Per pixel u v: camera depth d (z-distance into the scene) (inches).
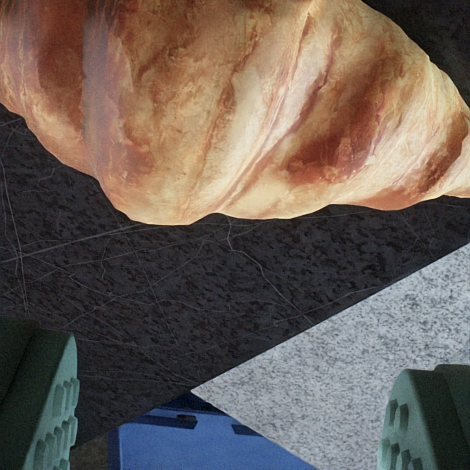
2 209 10.23
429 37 8.44
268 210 8.23
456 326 29.08
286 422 33.09
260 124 7.30
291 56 7.25
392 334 29.50
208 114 7.12
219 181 7.54
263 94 7.18
